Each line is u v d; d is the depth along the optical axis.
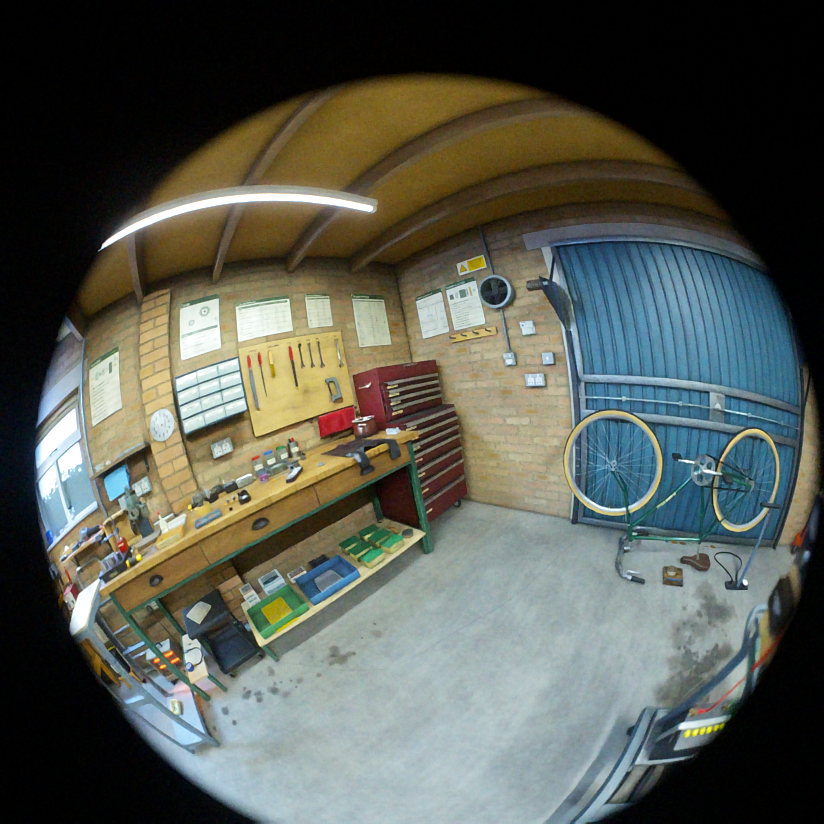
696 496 1.128
